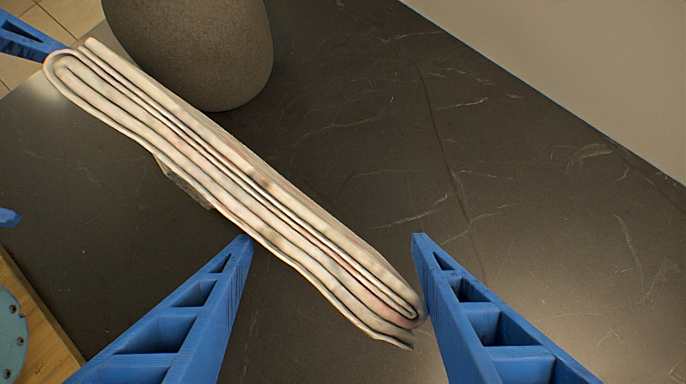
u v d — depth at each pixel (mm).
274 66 544
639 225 438
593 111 463
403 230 455
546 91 492
